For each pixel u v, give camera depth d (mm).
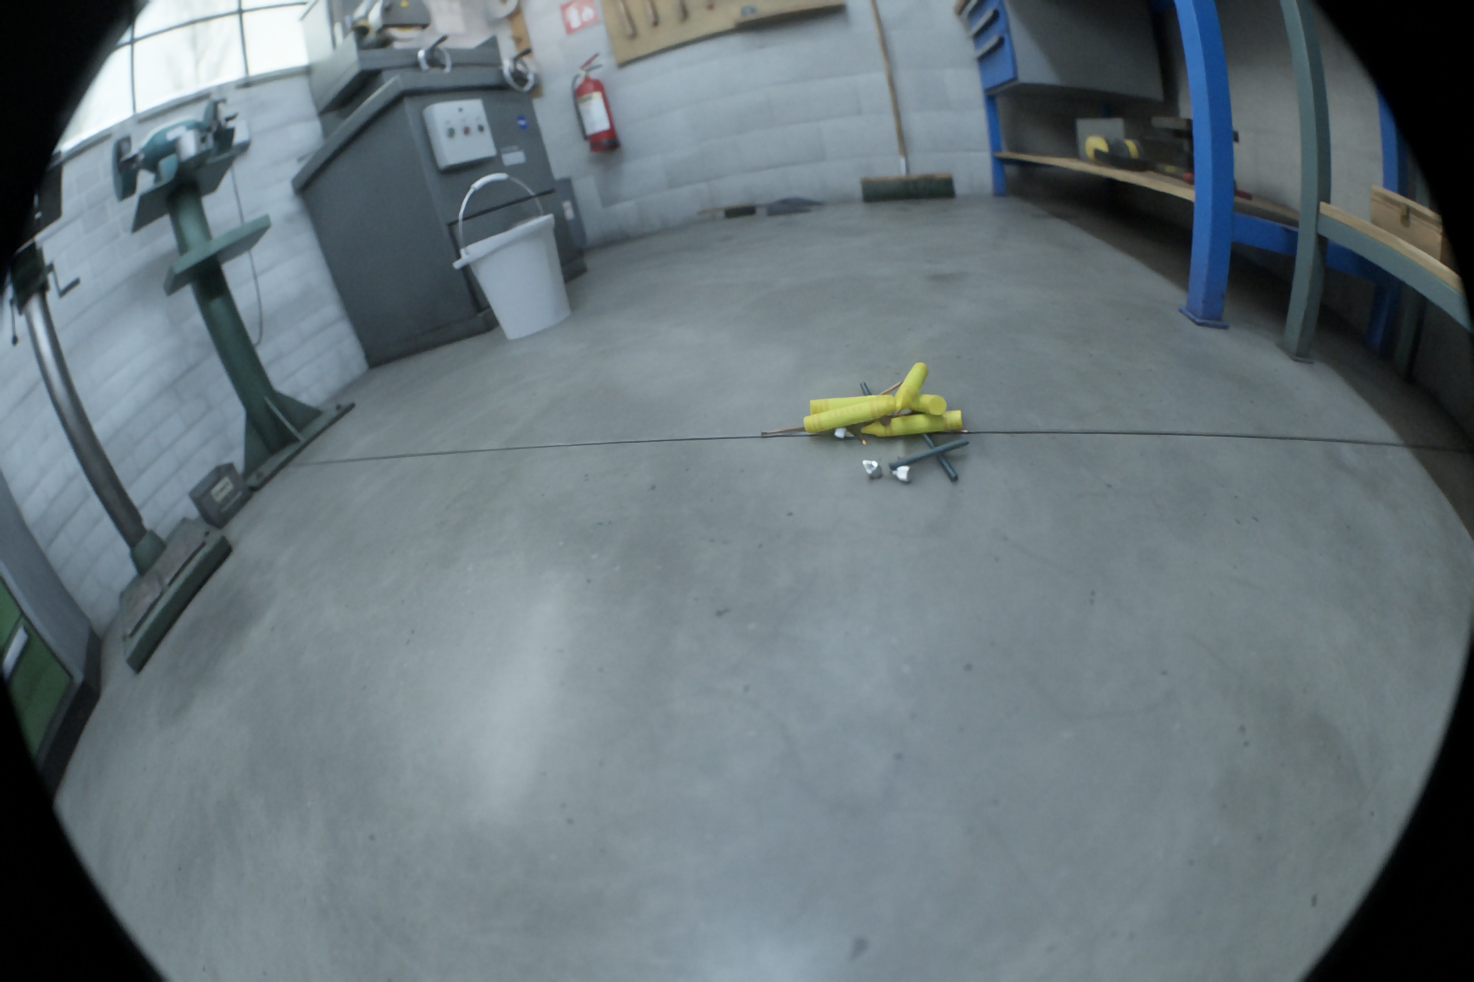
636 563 368
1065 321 565
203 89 515
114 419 565
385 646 341
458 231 1110
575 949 153
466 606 365
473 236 1166
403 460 656
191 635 405
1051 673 220
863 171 1913
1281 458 267
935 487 363
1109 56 829
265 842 181
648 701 269
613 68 1812
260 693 307
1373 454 206
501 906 171
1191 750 152
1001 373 482
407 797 226
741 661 280
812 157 1932
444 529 467
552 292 1052
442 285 1193
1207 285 460
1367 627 121
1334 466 228
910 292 747
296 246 1131
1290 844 77
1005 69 1066
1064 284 687
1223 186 361
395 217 1075
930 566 304
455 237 1112
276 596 437
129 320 569
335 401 1262
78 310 370
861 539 339
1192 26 238
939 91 1570
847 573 317
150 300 630
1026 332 554
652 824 207
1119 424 369
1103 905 116
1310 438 268
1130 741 172
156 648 394
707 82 1797
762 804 207
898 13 1378
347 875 175
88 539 472
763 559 344
